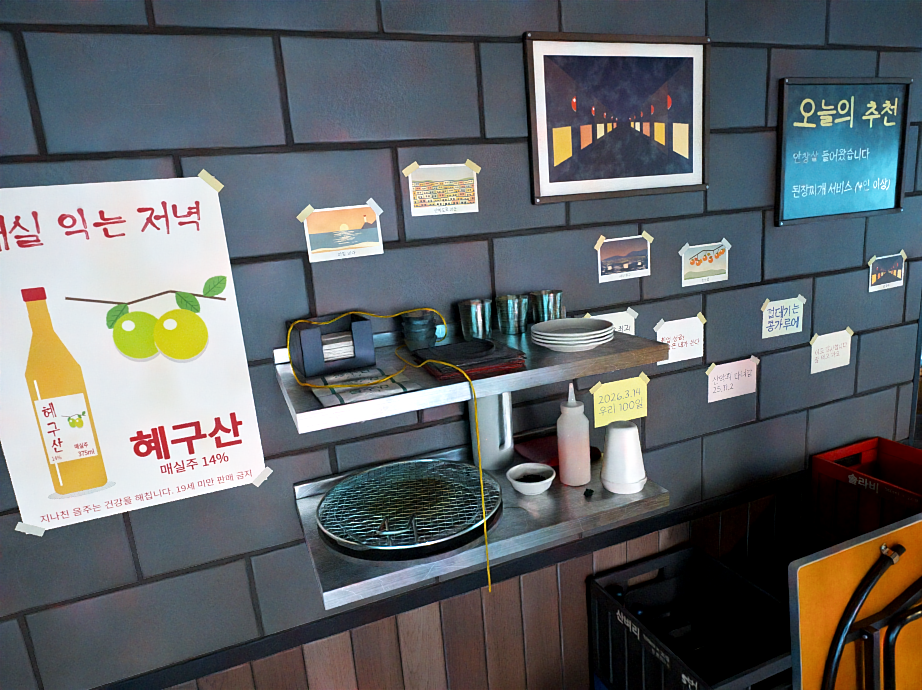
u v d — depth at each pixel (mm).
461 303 1271
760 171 1569
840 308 1774
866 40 1623
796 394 1768
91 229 1040
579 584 1590
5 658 1112
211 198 1101
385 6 1155
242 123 1100
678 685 1289
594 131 1359
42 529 1094
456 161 1261
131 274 1075
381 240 1231
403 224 1248
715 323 1604
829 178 1652
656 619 1669
